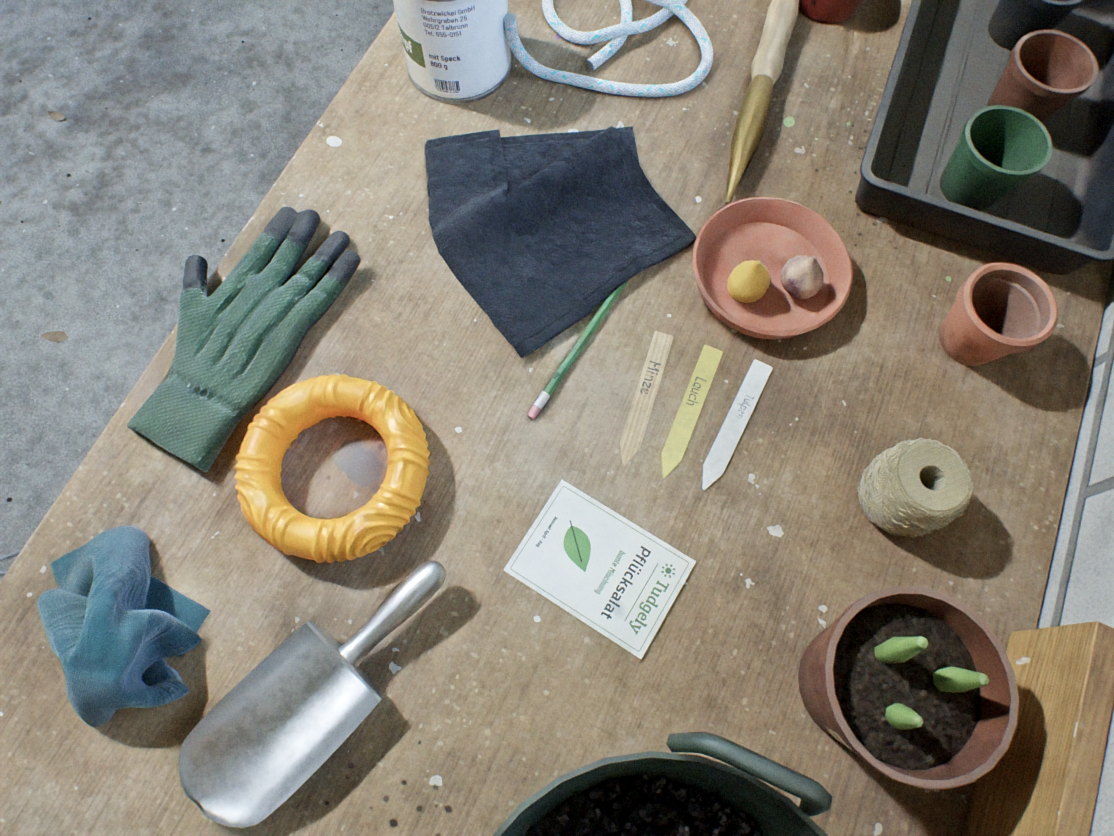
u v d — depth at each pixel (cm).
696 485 56.5
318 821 48.7
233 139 174.4
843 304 59.1
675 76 70.3
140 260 163.0
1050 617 52.2
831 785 49.3
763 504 56.0
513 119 68.6
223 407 57.3
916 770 42.5
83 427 149.5
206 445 55.5
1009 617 53.0
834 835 48.3
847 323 61.2
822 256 62.7
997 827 45.2
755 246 63.2
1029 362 59.9
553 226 63.9
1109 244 58.3
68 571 54.1
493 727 50.7
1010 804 44.9
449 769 49.8
